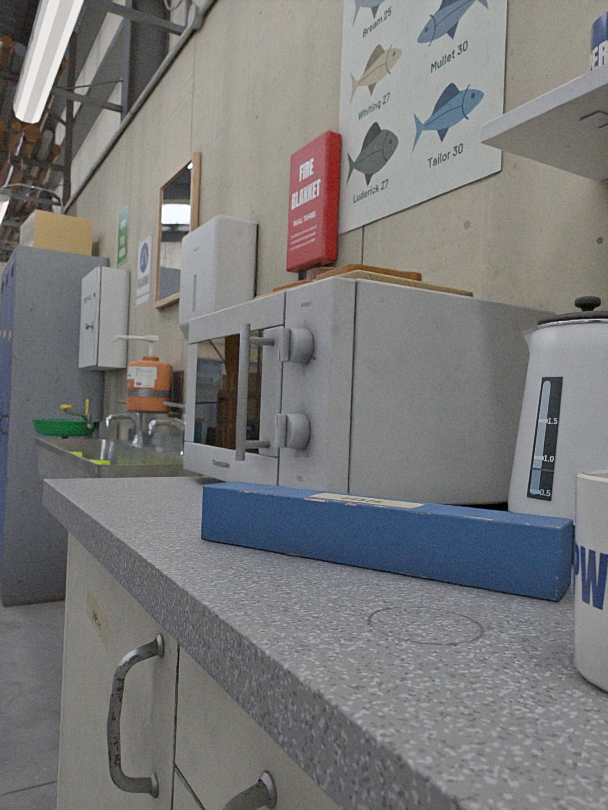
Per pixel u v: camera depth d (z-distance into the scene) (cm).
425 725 25.3
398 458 74.1
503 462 82.5
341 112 146.4
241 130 196.4
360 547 50.6
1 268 430.5
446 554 47.1
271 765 40.0
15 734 199.2
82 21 489.3
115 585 74.9
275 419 72.4
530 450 59.6
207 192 219.8
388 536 49.4
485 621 38.6
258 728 41.7
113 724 57.0
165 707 57.9
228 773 45.5
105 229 355.8
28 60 279.5
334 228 144.6
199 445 102.6
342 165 145.1
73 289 334.7
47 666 251.1
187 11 265.7
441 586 46.2
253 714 33.4
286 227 168.2
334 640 34.4
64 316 332.7
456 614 39.7
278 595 42.3
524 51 100.7
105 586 79.1
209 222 179.8
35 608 320.5
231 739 45.3
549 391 58.4
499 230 103.8
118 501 80.2
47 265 328.3
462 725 25.5
